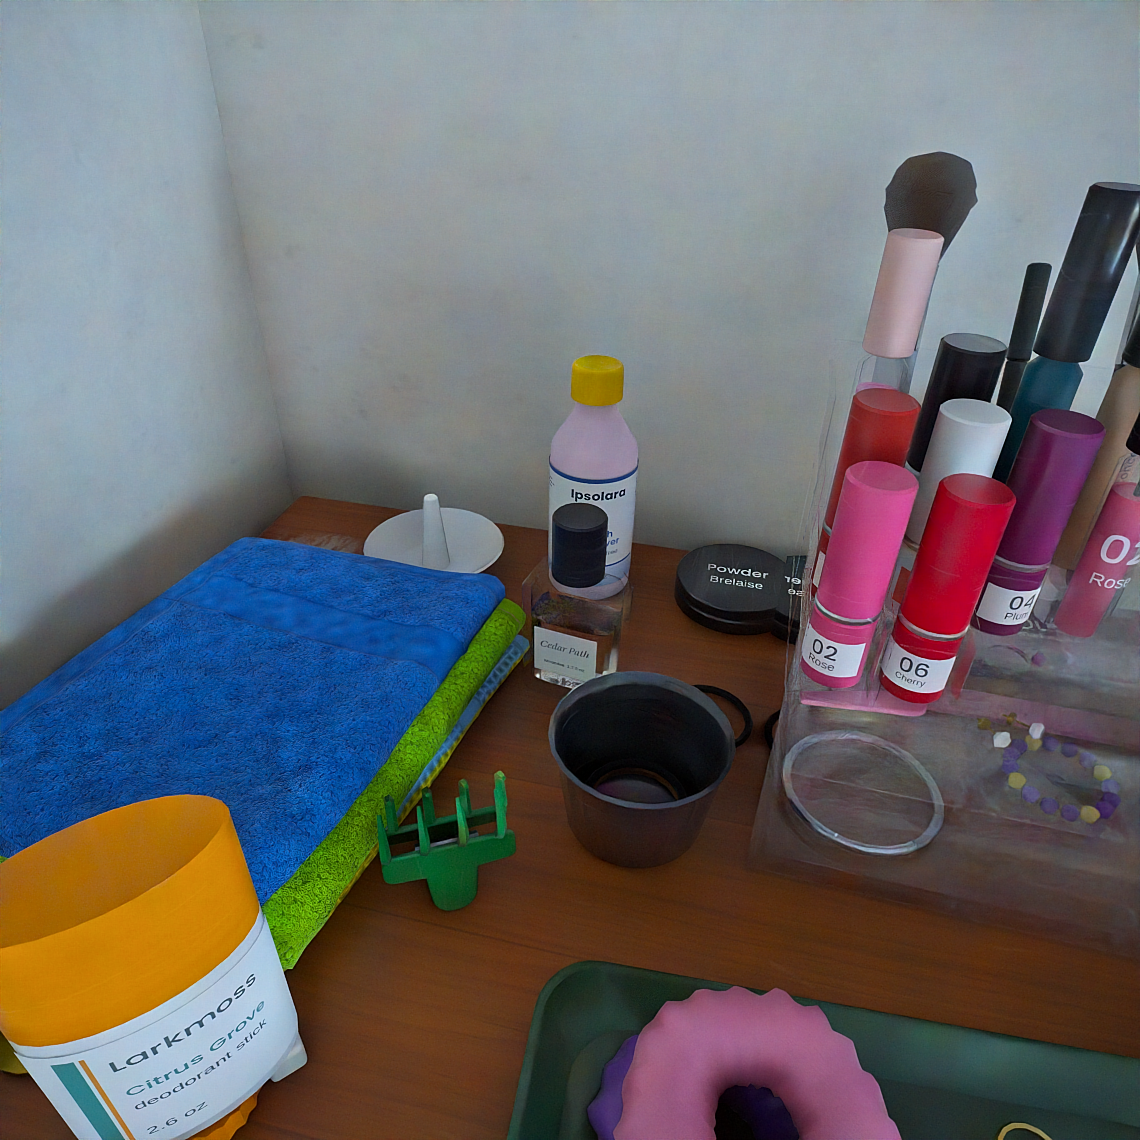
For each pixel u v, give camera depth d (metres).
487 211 0.464
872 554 0.245
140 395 0.440
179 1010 0.208
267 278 0.518
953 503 0.232
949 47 0.377
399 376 0.535
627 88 0.415
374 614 0.391
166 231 0.441
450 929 0.305
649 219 0.447
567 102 0.425
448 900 0.308
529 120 0.433
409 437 0.559
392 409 0.550
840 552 0.250
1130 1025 0.282
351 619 0.387
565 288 0.478
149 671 0.353
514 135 0.439
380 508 0.558
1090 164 0.389
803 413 0.487
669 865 0.331
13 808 0.292
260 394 0.550
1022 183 0.399
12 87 0.341
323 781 0.301
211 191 0.472
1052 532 0.258
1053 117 0.382
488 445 0.548
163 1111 0.224
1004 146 0.393
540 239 0.466
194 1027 0.215
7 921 0.178
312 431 0.574
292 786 0.299
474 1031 0.275
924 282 0.258
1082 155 0.388
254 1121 0.251
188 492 0.491
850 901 0.319
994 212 0.409
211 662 0.359
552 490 0.448
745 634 0.453
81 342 0.396
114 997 0.193
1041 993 0.291
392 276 0.498
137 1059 0.208
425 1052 0.269
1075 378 0.262
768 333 0.466
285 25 0.435
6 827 0.287
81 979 0.186
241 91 0.458
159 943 0.194
